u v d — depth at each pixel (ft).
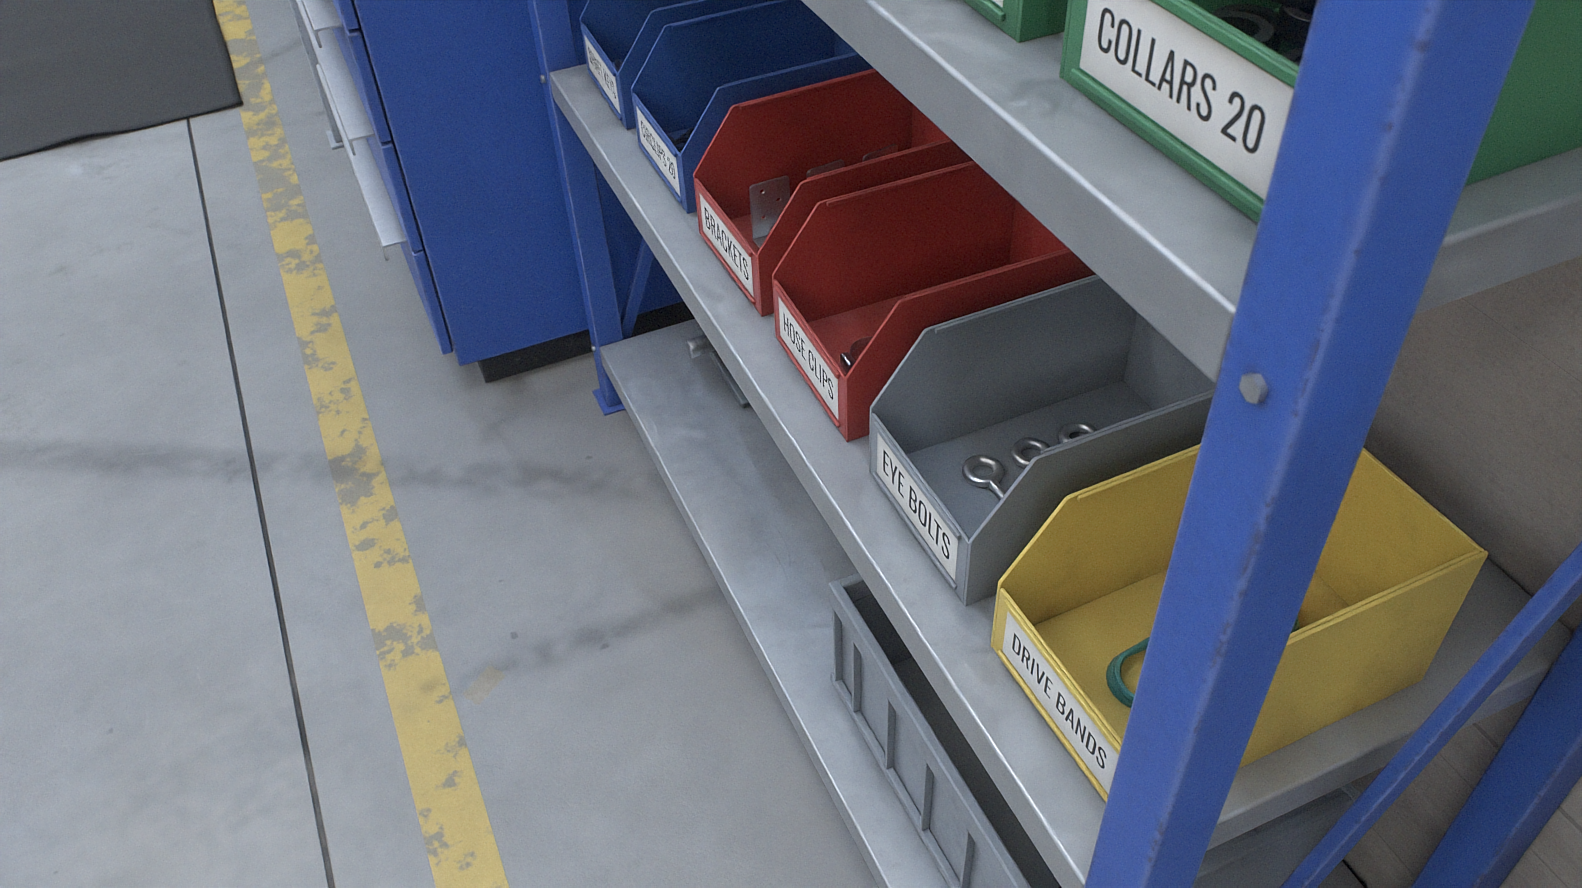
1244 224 1.546
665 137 4.027
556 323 6.070
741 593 4.670
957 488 3.098
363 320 6.619
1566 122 1.596
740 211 3.993
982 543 2.726
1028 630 2.547
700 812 4.457
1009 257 3.756
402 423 6.017
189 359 6.432
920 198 3.472
